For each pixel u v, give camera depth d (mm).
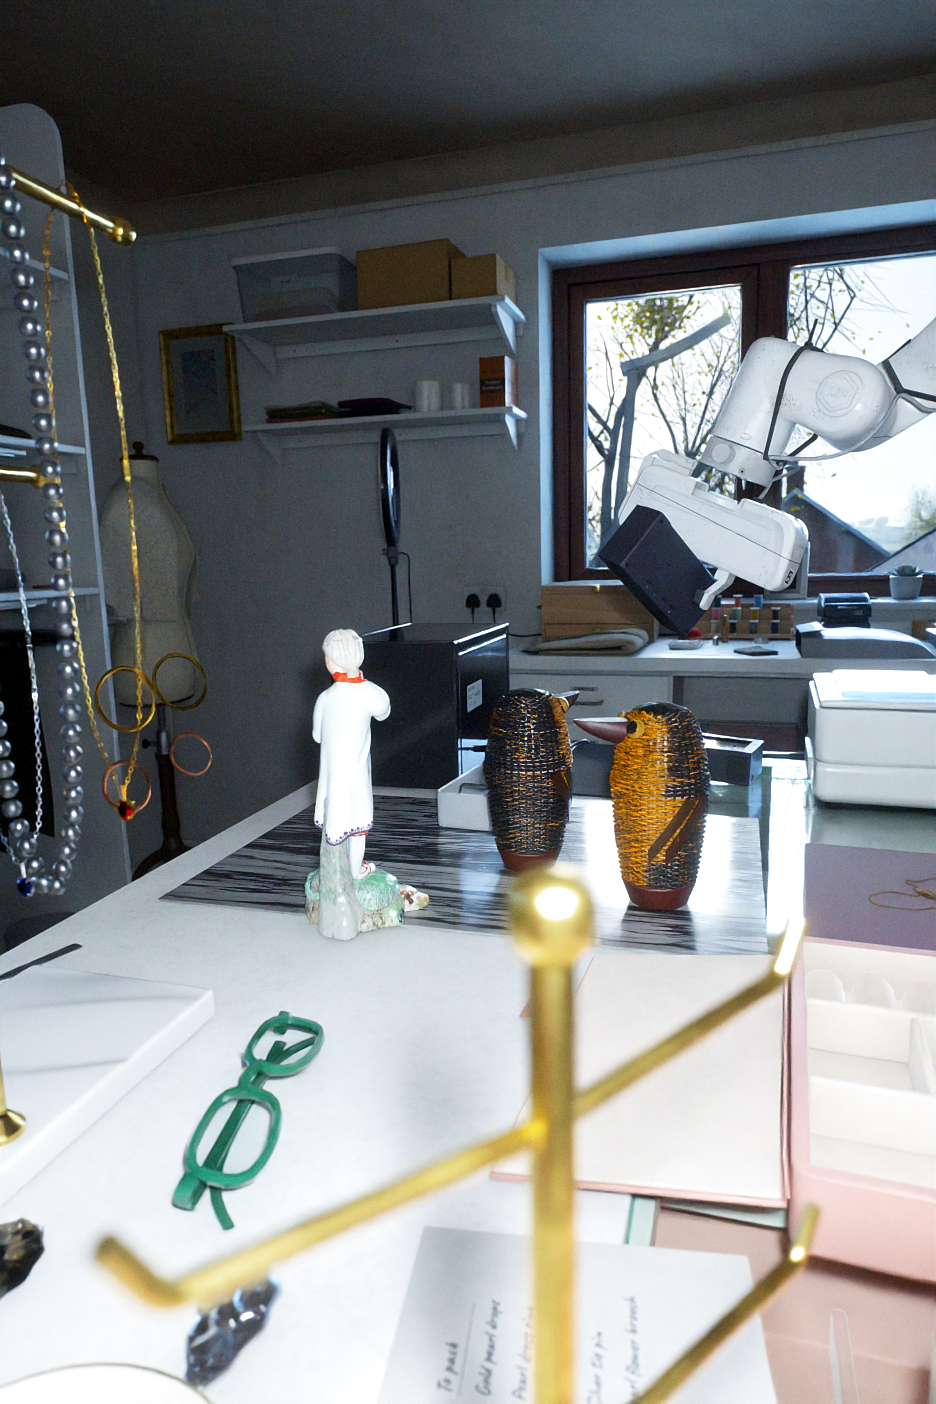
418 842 813
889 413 821
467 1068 460
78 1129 408
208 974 571
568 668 2381
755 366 862
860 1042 453
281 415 2942
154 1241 349
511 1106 428
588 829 838
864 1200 321
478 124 2549
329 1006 527
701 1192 344
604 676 2377
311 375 3072
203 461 3250
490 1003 526
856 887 665
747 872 719
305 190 2926
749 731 2578
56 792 2375
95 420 3034
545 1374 122
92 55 2152
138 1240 350
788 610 2679
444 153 2727
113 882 2372
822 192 2532
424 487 3024
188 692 2757
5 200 354
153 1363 296
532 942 108
